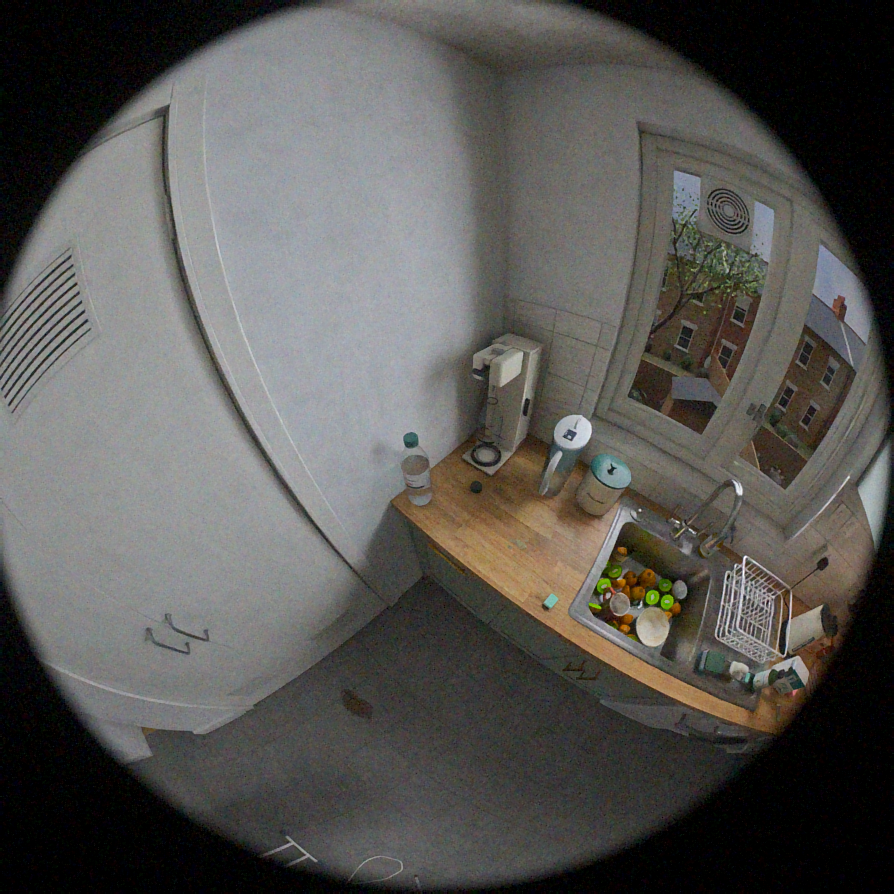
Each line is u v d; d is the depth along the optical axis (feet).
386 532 3.078
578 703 2.574
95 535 0.601
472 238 1.913
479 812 1.105
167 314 0.733
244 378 1.175
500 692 3.027
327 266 1.256
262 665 2.288
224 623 1.632
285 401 1.477
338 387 1.736
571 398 2.752
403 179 1.212
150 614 0.963
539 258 2.136
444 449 3.194
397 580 4.065
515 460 3.173
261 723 2.197
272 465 1.584
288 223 0.953
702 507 1.687
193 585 1.301
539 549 2.276
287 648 2.572
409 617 4.232
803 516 0.810
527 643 2.918
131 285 0.509
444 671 3.419
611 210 1.365
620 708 1.896
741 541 1.544
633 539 2.385
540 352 2.476
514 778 1.639
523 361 2.407
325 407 1.728
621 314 1.891
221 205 0.646
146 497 0.913
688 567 1.872
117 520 0.749
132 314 0.579
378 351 1.846
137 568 0.882
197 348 0.936
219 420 1.187
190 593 1.285
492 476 3.009
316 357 1.507
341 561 2.657
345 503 2.309
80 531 0.498
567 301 2.207
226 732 1.741
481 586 2.764
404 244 1.526
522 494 2.784
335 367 1.645
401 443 2.534
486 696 2.999
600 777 1.175
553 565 2.132
